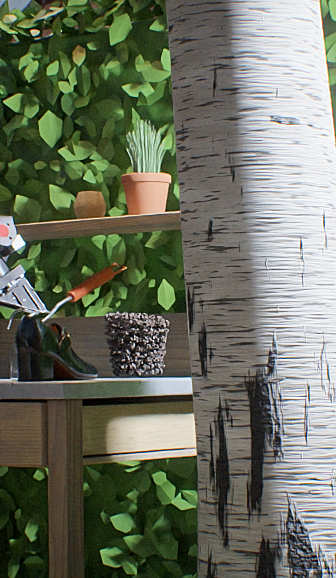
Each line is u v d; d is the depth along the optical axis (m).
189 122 2.861
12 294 3.410
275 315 2.780
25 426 3.023
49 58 3.899
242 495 2.783
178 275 3.675
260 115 2.804
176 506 3.689
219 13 2.826
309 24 2.864
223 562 2.795
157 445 3.261
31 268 3.935
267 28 2.820
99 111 3.816
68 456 2.982
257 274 2.790
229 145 2.811
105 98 3.840
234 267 2.799
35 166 3.907
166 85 3.734
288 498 2.758
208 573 2.832
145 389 3.141
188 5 2.859
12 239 3.350
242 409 2.787
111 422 3.157
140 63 3.726
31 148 3.974
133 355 3.345
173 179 3.692
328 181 2.853
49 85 3.904
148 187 3.428
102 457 3.124
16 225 3.596
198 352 2.862
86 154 3.838
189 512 3.616
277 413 2.772
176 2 2.887
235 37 2.818
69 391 2.976
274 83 2.815
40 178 3.955
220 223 2.816
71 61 3.883
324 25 3.486
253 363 2.784
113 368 3.580
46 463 3.007
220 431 2.814
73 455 2.993
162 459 3.673
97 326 3.609
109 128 3.790
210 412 2.831
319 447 2.777
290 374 2.776
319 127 2.851
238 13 2.819
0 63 4.002
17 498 3.975
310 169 2.827
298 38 2.844
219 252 2.817
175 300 3.704
